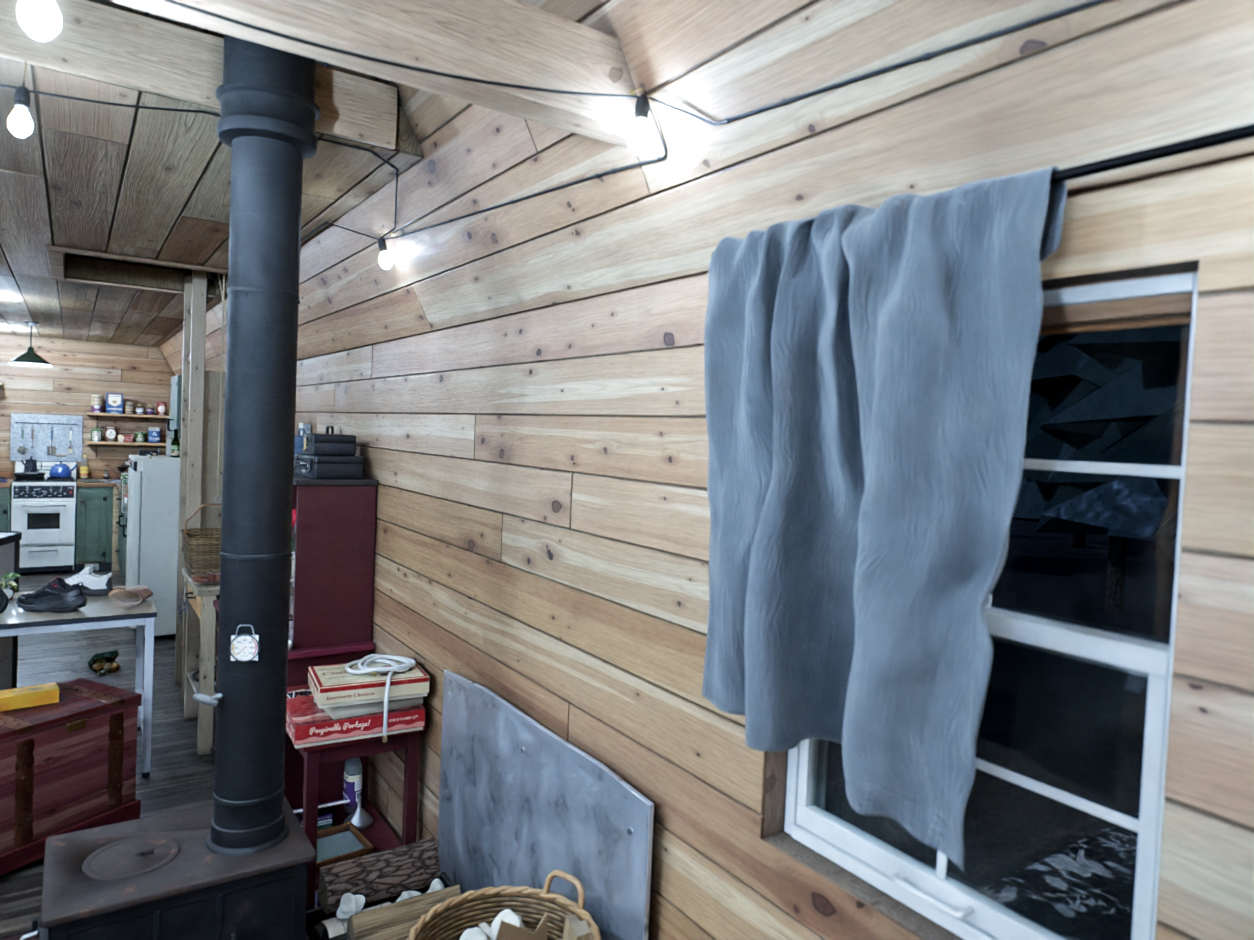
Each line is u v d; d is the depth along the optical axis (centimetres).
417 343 286.1
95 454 859.8
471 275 232.1
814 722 122.5
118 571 822.2
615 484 180.7
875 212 109.7
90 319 649.8
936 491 101.1
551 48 137.2
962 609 99.4
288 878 186.2
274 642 189.2
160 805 336.1
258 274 183.0
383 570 312.2
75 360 845.7
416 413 287.4
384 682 255.7
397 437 301.5
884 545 103.2
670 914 161.4
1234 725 84.2
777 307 121.2
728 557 130.9
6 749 275.2
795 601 119.2
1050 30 92.4
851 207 115.7
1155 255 91.1
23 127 164.7
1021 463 93.6
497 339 232.2
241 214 182.6
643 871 162.4
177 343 766.2
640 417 173.3
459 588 251.5
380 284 290.2
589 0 145.6
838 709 122.1
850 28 110.5
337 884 212.4
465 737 235.6
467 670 245.3
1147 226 91.8
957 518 100.1
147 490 572.9
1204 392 87.0
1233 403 84.8
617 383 180.4
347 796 301.1
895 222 107.3
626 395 177.4
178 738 406.3
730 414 135.0
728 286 133.8
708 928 151.9
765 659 116.6
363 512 316.9
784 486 117.8
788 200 132.4
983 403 98.8
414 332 287.1
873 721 103.9
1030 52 95.0
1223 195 85.8
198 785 355.7
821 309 120.8
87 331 750.2
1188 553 88.1
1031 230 93.2
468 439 247.6
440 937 172.4
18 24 168.7
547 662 204.5
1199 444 87.3
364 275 298.3
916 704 101.8
